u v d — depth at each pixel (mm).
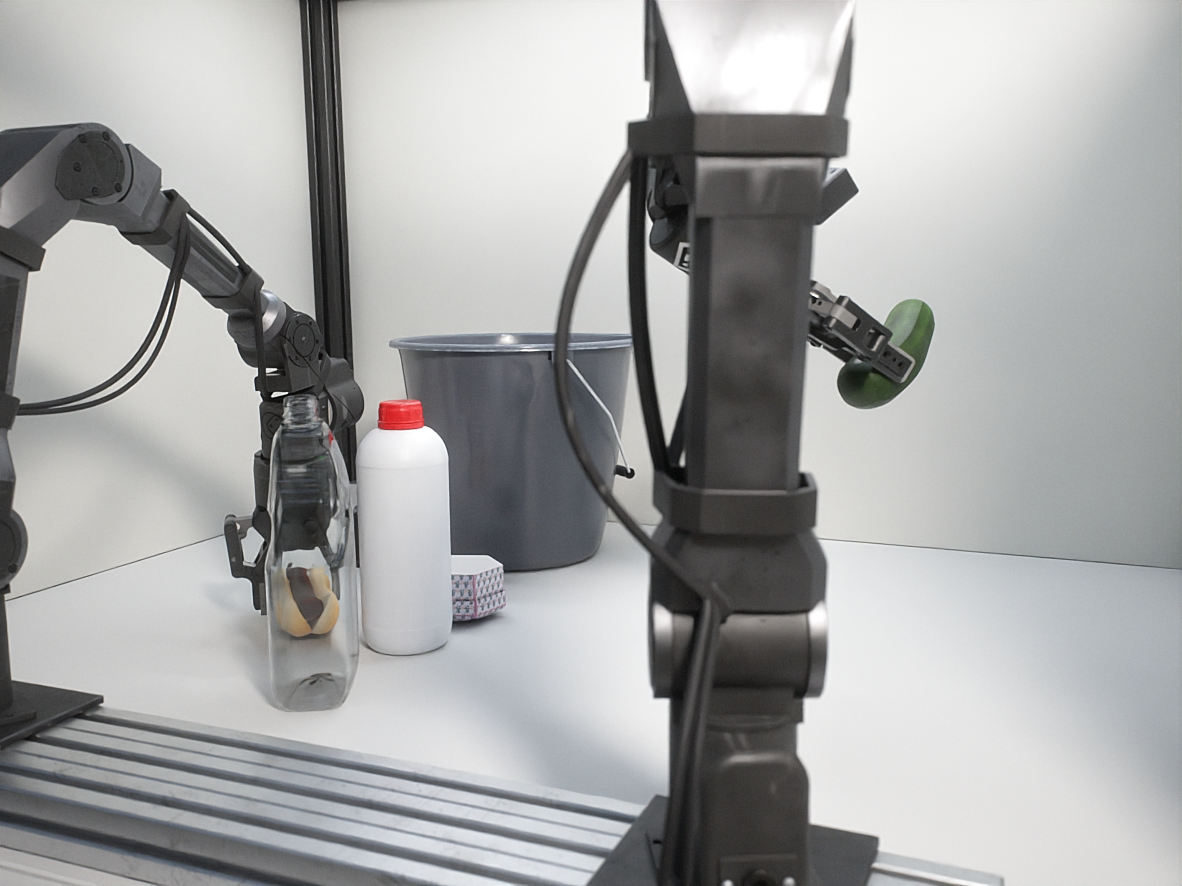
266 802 652
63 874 654
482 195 1597
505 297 1605
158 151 1391
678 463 549
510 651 1031
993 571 1300
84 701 798
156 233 887
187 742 738
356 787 668
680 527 501
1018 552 1373
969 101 1326
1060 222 1305
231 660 1017
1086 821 704
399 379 1696
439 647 1045
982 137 1326
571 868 575
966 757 797
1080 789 748
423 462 996
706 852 501
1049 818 708
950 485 1394
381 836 609
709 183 442
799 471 495
